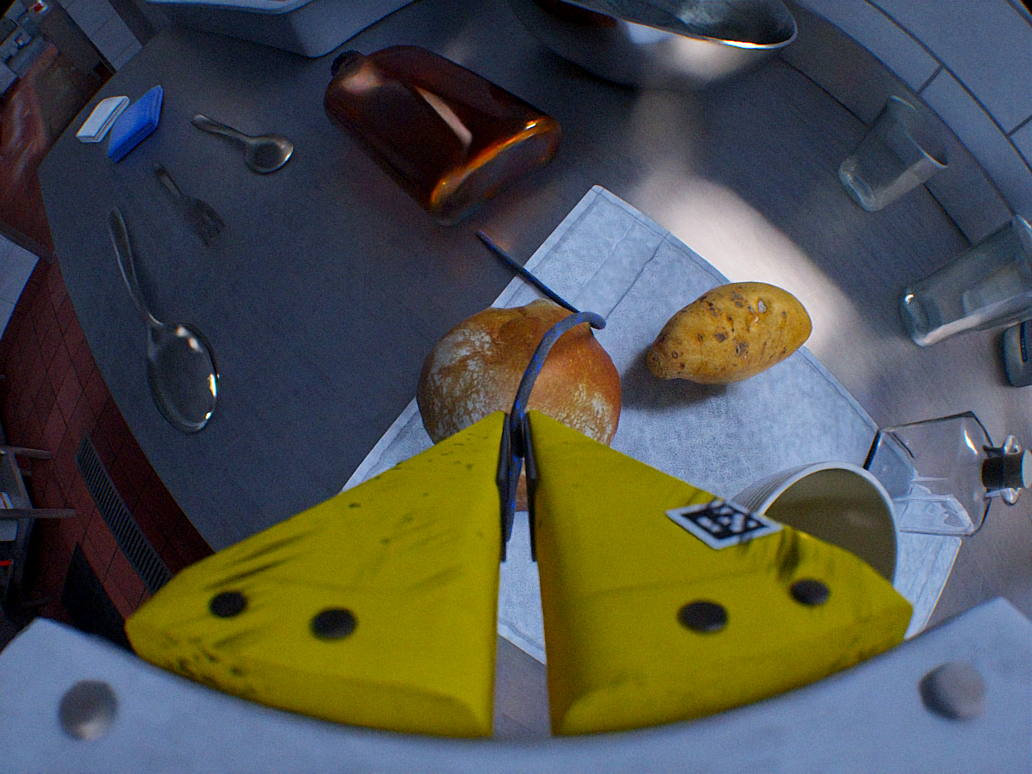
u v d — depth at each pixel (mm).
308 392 234
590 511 58
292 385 235
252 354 238
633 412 232
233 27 277
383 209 255
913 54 180
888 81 221
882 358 242
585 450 89
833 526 185
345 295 245
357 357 238
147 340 240
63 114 1520
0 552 712
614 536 50
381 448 227
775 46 173
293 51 285
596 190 256
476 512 60
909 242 262
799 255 254
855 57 229
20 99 1811
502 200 256
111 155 262
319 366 237
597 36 193
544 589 51
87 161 283
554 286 244
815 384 236
